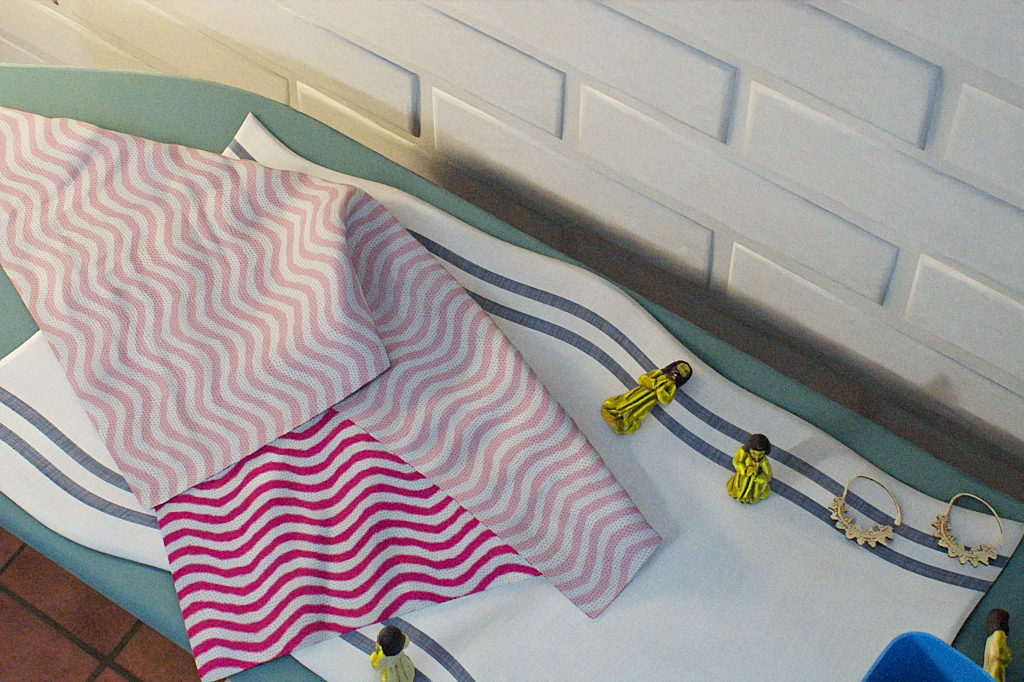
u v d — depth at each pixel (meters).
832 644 1.106
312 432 1.185
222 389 1.202
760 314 1.282
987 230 1.093
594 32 1.176
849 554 1.136
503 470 1.168
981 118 1.037
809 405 1.192
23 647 2.078
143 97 1.334
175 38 1.480
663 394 1.178
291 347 1.209
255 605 1.124
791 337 1.283
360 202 1.261
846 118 1.101
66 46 1.592
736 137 1.171
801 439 1.177
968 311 1.152
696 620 1.115
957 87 1.033
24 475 1.175
